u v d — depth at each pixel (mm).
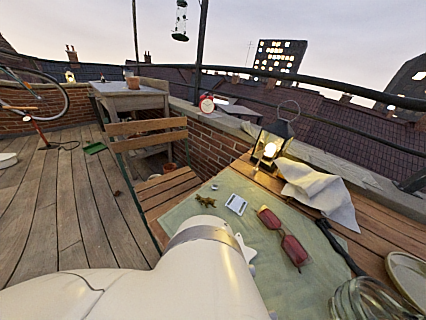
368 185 397
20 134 1319
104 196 935
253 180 394
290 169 371
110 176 1130
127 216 843
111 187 1026
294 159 539
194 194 304
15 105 1203
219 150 885
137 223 818
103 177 1101
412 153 364
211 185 335
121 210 871
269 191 357
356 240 242
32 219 629
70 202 808
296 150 559
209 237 82
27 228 584
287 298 151
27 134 1372
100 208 842
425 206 328
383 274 181
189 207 270
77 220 719
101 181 1056
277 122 389
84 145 1470
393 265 190
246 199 317
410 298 147
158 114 1341
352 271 184
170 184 645
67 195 848
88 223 727
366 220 296
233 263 63
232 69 746
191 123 991
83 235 655
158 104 1014
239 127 736
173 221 236
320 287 163
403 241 244
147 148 1177
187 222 133
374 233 262
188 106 1038
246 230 244
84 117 1915
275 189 368
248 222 260
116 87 883
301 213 300
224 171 405
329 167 467
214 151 926
